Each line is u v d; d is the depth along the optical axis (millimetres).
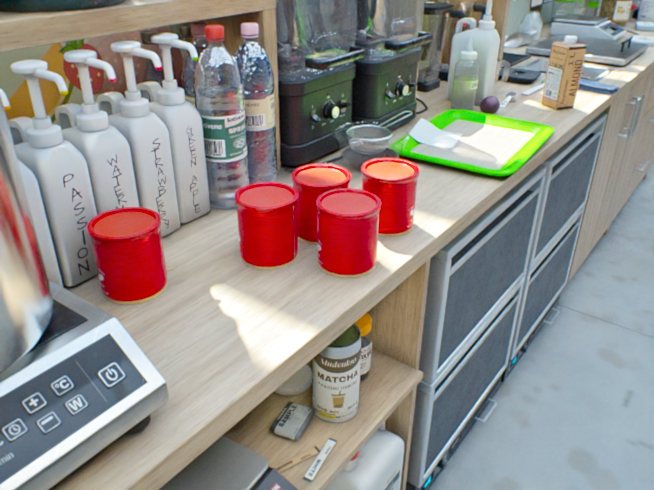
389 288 976
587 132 1884
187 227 1099
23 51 1046
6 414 560
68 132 910
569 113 1759
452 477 1703
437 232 1091
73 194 868
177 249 1027
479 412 1876
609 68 2277
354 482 1271
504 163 1387
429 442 1491
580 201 2138
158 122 982
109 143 906
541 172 1580
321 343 843
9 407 564
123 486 602
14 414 563
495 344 1744
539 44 2544
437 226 1112
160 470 636
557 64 1742
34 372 593
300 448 1098
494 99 1712
